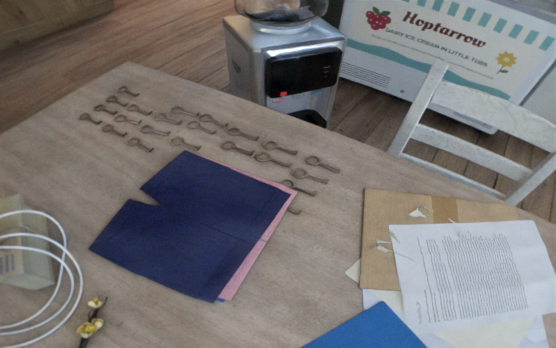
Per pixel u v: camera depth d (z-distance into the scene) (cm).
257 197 53.9
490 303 47.4
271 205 53.2
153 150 58.6
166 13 238.3
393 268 49.5
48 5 197.1
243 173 57.1
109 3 230.6
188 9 245.0
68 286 41.8
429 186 60.4
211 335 41.0
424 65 157.6
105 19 226.8
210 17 237.3
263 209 52.8
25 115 155.3
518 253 53.2
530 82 136.9
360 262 50.0
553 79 146.2
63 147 56.8
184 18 234.0
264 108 68.3
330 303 45.7
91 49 198.6
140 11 238.5
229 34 85.2
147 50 201.3
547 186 164.2
